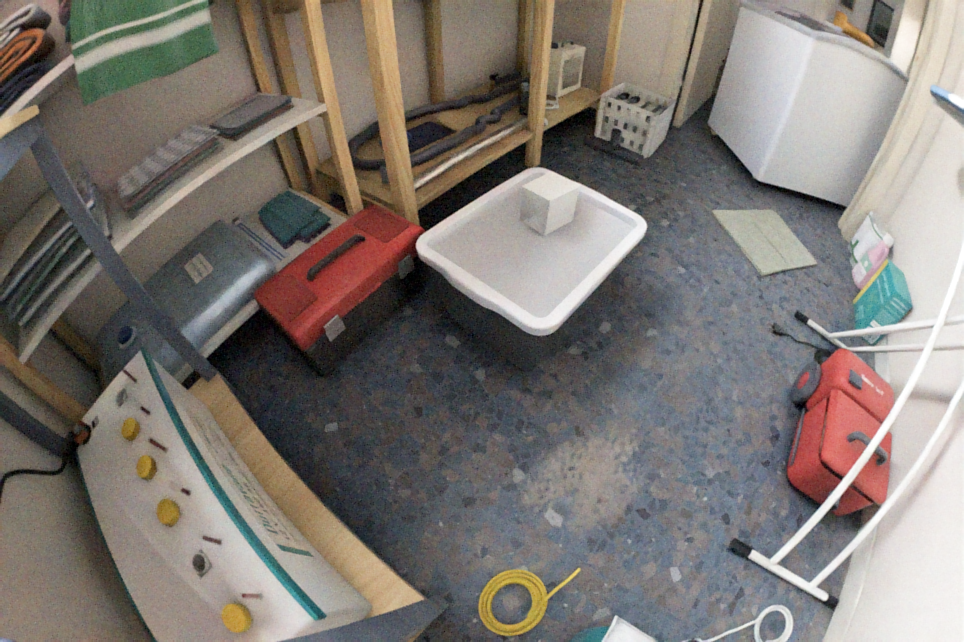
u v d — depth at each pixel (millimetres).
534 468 746
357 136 1169
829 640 433
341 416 802
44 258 331
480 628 568
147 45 272
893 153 834
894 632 268
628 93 1507
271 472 568
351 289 781
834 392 632
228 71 704
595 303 987
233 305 779
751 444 758
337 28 879
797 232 1241
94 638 176
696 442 769
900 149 794
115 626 233
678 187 1336
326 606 326
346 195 908
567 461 754
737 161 1542
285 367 868
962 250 296
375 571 491
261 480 558
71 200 273
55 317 373
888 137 847
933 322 393
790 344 920
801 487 642
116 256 383
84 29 161
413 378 859
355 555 503
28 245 287
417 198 996
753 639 503
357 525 671
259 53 719
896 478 548
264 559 309
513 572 625
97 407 385
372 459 750
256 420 786
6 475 183
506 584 604
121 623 250
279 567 319
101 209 489
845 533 597
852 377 620
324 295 762
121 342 648
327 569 452
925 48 411
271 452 588
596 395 838
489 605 580
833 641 419
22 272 289
